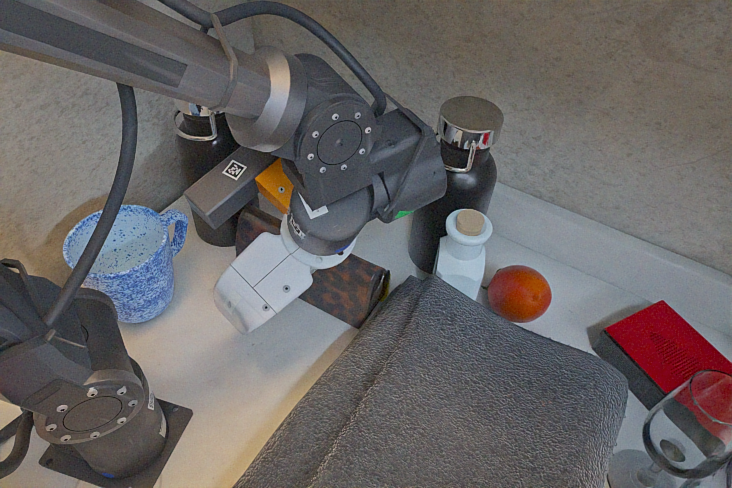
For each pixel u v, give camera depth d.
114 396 0.338
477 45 0.528
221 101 0.263
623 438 0.474
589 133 0.522
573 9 0.462
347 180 0.342
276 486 0.347
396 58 0.586
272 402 0.481
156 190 0.644
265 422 0.468
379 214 0.404
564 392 0.395
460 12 0.517
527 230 0.609
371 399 0.385
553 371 0.407
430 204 0.528
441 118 0.477
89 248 0.286
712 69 0.435
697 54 0.434
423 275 0.590
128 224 0.523
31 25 0.202
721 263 0.532
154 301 0.507
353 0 0.571
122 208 0.510
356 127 0.313
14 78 0.447
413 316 0.435
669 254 0.546
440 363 0.409
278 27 0.648
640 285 0.574
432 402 0.388
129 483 0.425
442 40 0.544
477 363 0.412
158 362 0.503
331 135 0.307
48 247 0.545
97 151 0.548
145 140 0.597
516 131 0.563
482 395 0.394
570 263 0.605
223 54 0.262
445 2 0.519
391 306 0.455
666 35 0.437
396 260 0.603
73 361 0.312
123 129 0.277
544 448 0.368
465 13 0.515
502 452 0.366
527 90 0.529
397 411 0.381
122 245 0.535
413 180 0.378
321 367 0.507
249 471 0.352
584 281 0.595
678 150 0.487
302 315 0.547
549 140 0.549
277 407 0.478
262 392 0.487
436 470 0.356
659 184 0.516
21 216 0.505
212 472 0.438
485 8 0.502
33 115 0.474
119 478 0.427
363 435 0.368
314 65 0.320
